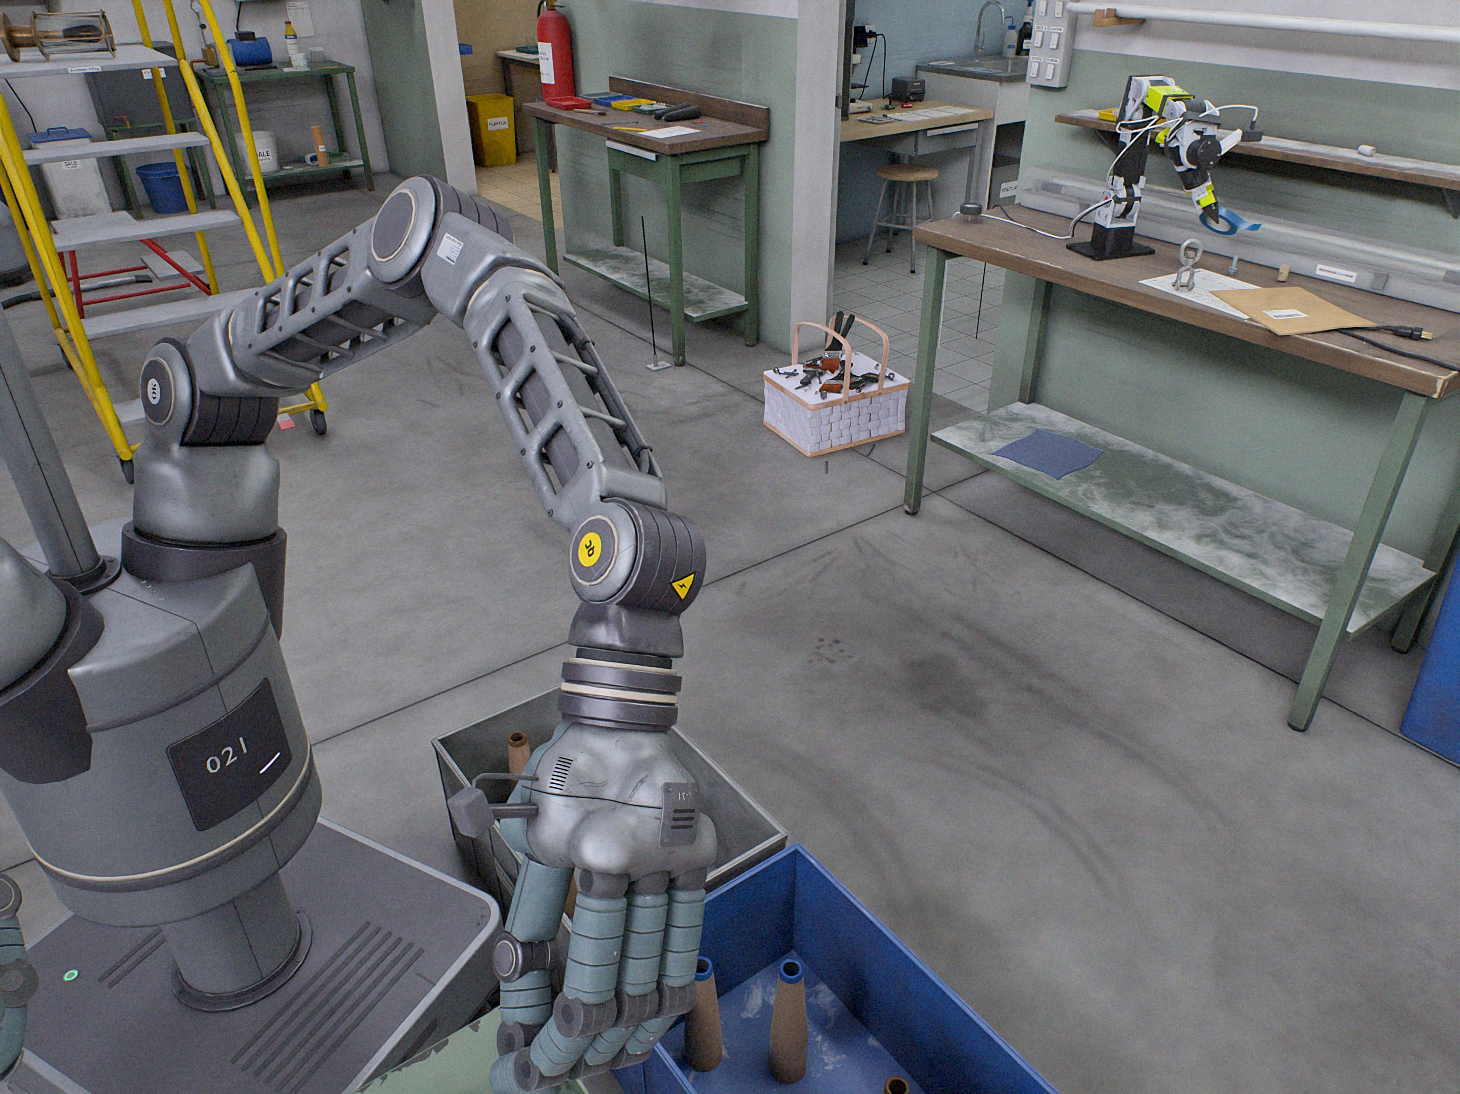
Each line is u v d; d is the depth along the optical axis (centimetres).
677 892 69.3
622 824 64.7
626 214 521.9
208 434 125.0
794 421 369.9
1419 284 226.4
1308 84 250.3
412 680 262.5
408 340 469.4
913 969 159.9
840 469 358.9
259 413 128.1
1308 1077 172.1
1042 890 205.2
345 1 708.3
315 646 274.9
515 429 80.3
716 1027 168.3
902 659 268.3
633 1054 70.5
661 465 362.5
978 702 253.6
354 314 105.9
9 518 334.2
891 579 300.2
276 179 729.4
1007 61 590.7
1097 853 213.0
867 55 555.2
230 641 123.3
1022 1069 144.8
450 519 331.5
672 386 422.2
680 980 68.9
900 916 200.1
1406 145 237.8
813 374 373.7
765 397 386.1
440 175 698.0
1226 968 189.9
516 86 801.8
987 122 551.5
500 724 210.4
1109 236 258.4
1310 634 276.2
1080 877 207.8
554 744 68.7
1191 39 269.3
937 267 289.4
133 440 382.8
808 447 365.5
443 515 333.8
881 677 262.1
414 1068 98.5
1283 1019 181.1
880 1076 171.6
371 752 240.2
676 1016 70.2
